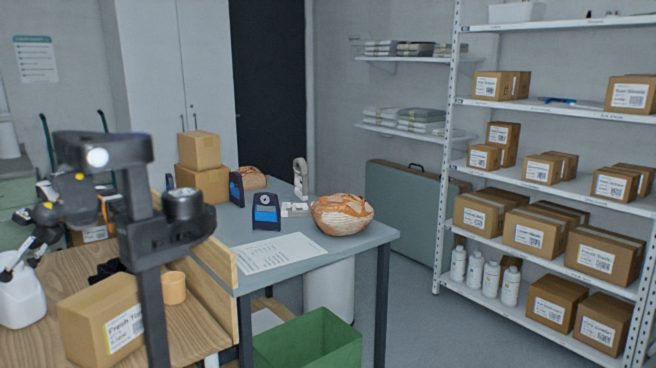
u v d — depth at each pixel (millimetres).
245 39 3738
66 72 3002
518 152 2724
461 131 2860
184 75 3046
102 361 1146
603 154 2347
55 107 3009
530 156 2249
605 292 2465
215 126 3272
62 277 1640
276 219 1637
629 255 1944
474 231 2569
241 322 1321
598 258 2048
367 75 3667
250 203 1955
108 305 1146
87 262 1755
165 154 3090
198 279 1482
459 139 2817
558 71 2454
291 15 3956
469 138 2883
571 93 2420
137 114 2915
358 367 1839
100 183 1178
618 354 2120
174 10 2909
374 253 3484
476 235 2550
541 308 2352
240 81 3798
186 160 1940
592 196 2021
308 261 1415
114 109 3218
